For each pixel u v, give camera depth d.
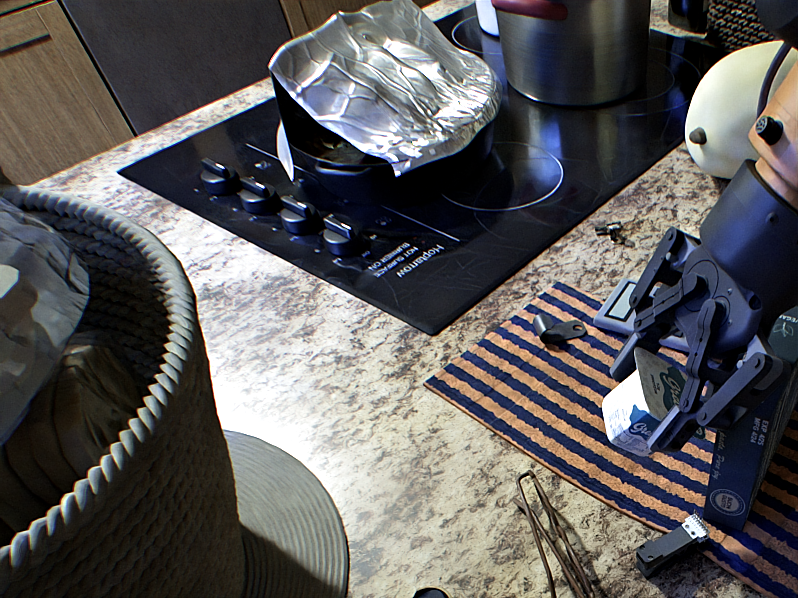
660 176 0.882
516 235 0.795
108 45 1.838
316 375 0.667
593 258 0.782
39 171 1.844
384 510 0.579
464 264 0.762
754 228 0.369
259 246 0.776
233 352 0.682
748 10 1.039
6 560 0.280
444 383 0.659
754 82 0.761
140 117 1.975
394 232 0.792
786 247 0.369
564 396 0.653
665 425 0.446
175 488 0.362
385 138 0.763
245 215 0.805
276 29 2.165
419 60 0.822
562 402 0.648
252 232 0.786
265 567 0.542
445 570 0.548
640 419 0.468
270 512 0.572
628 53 0.938
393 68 0.788
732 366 0.436
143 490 0.335
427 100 0.793
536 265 0.772
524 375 0.667
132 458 0.316
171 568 0.385
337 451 0.614
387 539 0.563
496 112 0.835
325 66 0.748
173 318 0.365
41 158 1.834
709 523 0.574
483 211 0.820
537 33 0.895
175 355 0.348
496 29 1.079
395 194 0.804
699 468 0.607
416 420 0.637
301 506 0.576
